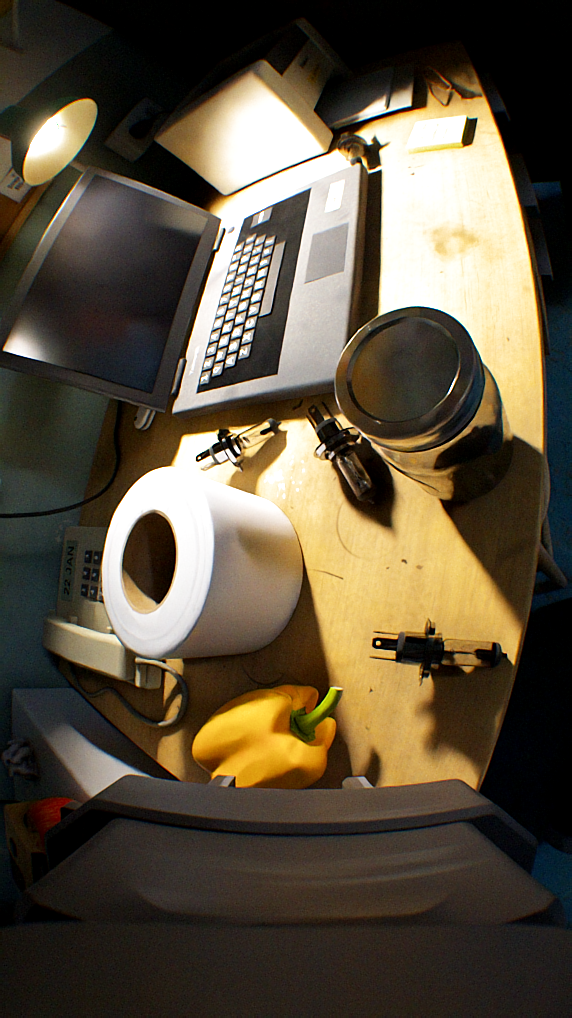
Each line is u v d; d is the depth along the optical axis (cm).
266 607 31.2
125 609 31.6
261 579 30.2
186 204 47.6
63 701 55.4
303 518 35.7
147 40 45.0
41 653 58.9
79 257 39.5
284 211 43.7
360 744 28.1
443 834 6.0
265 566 30.7
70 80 40.0
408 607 28.5
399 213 35.5
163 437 51.7
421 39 40.5
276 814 7.2
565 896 52.1
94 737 47.6
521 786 72.3
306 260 39.0
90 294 40.8
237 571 28.2
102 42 39.4
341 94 44.5
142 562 34.9
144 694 44.8
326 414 36.4
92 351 41.4
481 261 29.0
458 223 30.9
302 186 42.9
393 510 30.8
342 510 33.5
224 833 6.5
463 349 15.8
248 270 44.5
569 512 81.2
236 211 55.7
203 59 54.4
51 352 38.6
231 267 47.0
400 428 17.1
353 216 36.2
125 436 58.4
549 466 85.9
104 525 57.2
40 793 43.1
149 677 41.4
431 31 37.1
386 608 29.5
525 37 28.3
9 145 37.5
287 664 33.7
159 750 41.6
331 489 34.6
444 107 33.7
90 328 41.1
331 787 28.6
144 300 44.9
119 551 33.6
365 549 31.6
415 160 35.3
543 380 25.0
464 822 6.4
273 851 5.9
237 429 43.2
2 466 52.4
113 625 32.5
